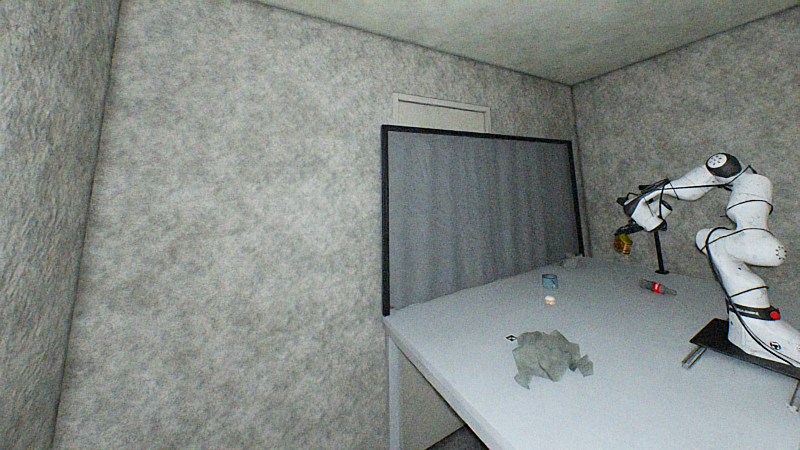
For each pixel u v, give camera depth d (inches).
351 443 52.26
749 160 69.60
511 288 67.63
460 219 71.03
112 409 37.89
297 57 57.59
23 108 27.83
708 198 75.64
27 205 29.00
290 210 52.73
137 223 41.79
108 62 41.99
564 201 94.22
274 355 48.13
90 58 37.73
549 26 68.47
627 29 71.47
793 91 64.32
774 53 67.04
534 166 88.97
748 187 42.66
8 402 28.14
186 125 46.53
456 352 42.49
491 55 82.35
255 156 51.05
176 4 48.26
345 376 53.42
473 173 75.16
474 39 72.93
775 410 29.53
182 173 45.35
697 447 25.89
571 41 76.28
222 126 49.11
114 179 41.22
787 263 63.79
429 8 59.52
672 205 82.19
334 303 54.32
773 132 66.54
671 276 70.81
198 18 49.63
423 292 62.19
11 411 28.56
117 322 39.29
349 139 60.76
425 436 61.04
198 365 42.96
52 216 32.57
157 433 39.70
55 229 33.17
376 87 66.08
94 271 38.88
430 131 67.92
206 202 46.40
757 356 36.74
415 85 72.04
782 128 65.41
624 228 61.91
